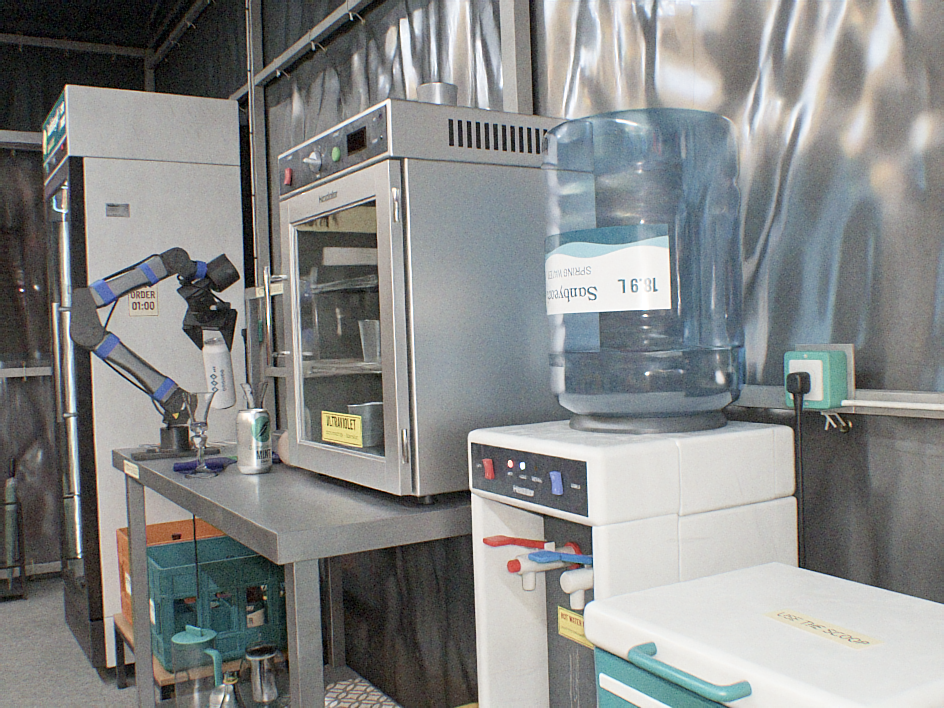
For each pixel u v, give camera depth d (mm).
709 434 1141
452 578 2224
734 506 1154
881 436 1193
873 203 1210
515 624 1324
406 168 1345
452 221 1386
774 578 1013
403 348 1352
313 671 1260
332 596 2524
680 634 842
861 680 712
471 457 1293
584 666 1273
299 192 1636
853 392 1172
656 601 946
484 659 1301
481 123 1413
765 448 1177
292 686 1271
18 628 3605
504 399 1435
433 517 1339
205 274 2140
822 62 1275
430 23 2192
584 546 1262
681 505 1107
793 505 1203
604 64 1663
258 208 3168
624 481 1062
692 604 930
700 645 813
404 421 1353
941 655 756
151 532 2989
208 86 3852
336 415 1552
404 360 1353
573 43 1748
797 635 823
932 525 1141
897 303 1179
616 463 1056
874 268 1204
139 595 2259
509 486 1207
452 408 1385
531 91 1812
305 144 1601
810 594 947
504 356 1435
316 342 1735
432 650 2337
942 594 1133
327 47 2719
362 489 1551
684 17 1486
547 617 1349
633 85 1610
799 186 1309
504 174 1436
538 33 1803
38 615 3778
